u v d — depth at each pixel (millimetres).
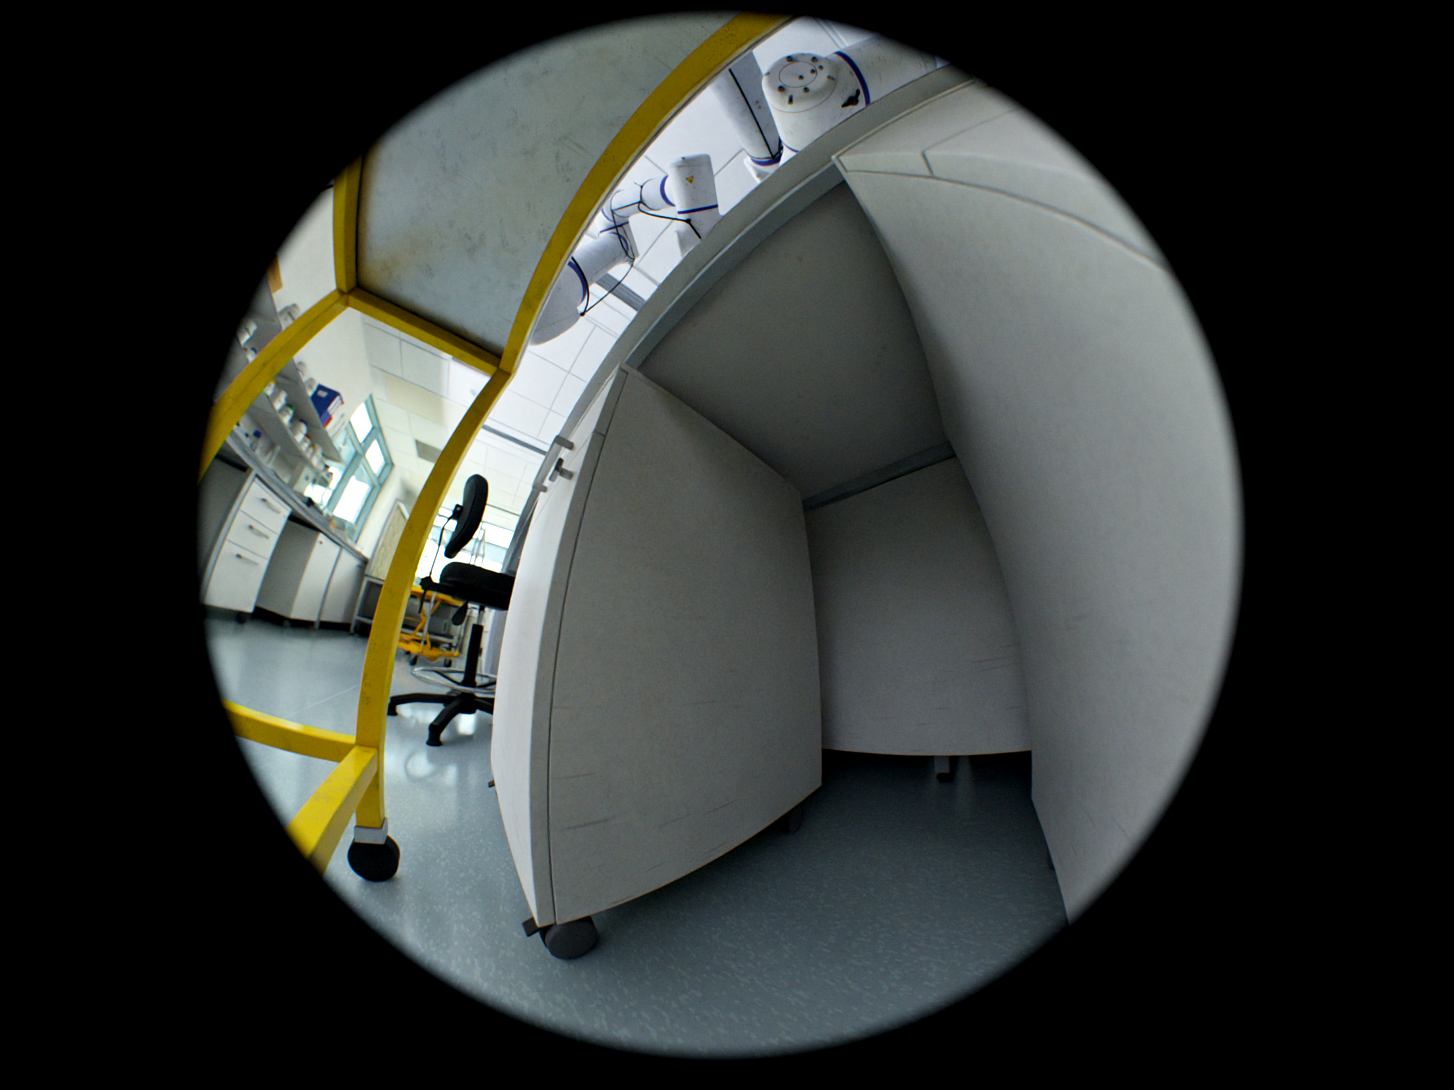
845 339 402
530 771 171
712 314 378
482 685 861
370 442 2296
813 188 185
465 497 918
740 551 479
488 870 185
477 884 152
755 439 652
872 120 109
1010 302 91
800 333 402
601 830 185
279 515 615
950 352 239
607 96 99
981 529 510
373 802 123
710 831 260
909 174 87
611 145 146
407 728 508
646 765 247
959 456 447
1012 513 246
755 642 437
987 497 342
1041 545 181
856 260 279
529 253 265
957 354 221
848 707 609
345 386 1301
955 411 342
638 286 1567
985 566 484
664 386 511
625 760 234
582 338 1905
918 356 405
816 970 98
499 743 329
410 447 2744
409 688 875
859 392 504
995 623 436
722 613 403
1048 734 176
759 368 473
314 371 849
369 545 2768
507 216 206
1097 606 97
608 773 216
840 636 694
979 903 113
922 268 173
